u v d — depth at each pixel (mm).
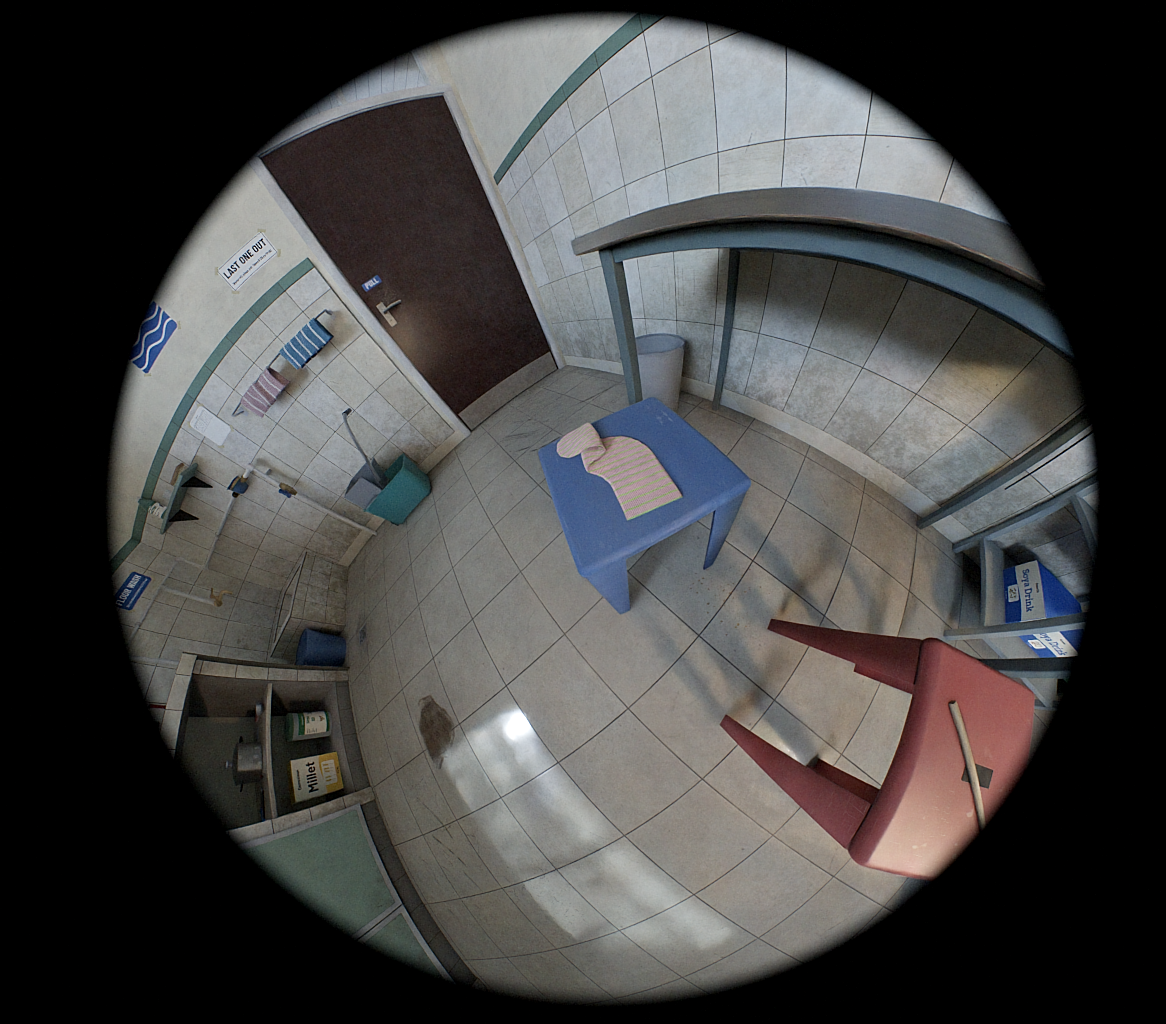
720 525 332
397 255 490
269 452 480
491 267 845
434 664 620
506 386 1471
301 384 499
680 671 473
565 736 435
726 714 380
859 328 296
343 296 439
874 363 320
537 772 381
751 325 556
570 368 1625
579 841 243
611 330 1063
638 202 393
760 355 618
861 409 437
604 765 373
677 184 284
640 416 363
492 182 457
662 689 459
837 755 213
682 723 398
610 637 567
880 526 456
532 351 1427
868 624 349
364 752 406
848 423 505
